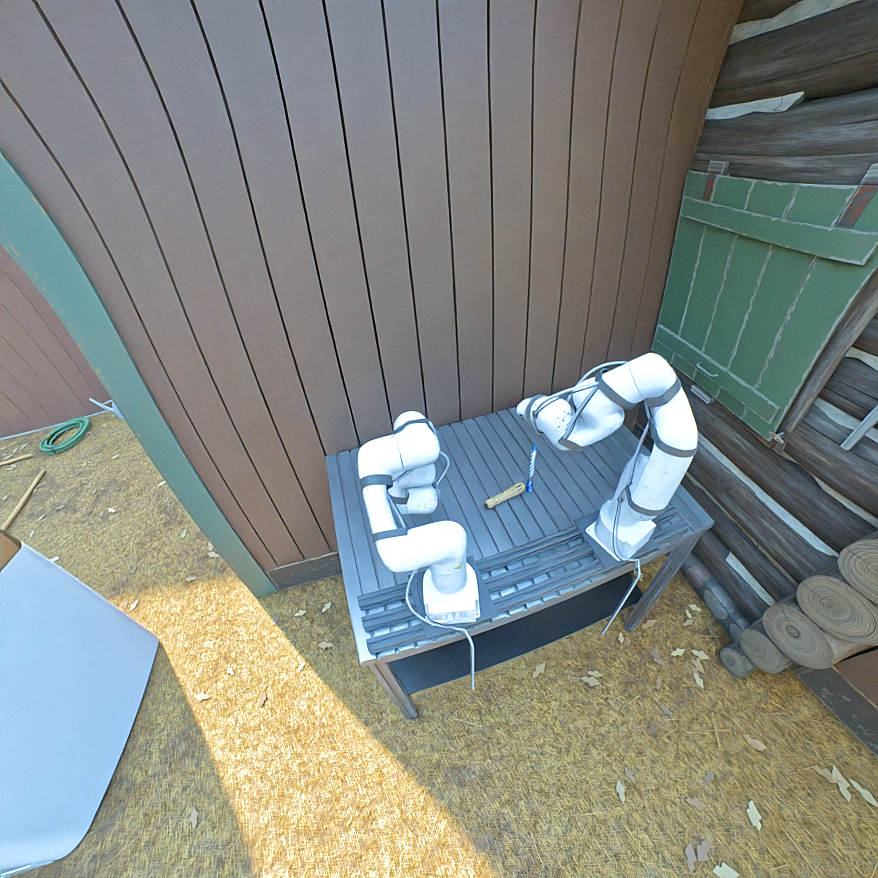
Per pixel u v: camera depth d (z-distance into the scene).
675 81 0.995
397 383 1.383
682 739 1.233
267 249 0.985
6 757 0.969
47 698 1.078
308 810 1.158
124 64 0.661
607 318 1.498
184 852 1.097
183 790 1.210
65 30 0.621
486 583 0.969
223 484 1.399
